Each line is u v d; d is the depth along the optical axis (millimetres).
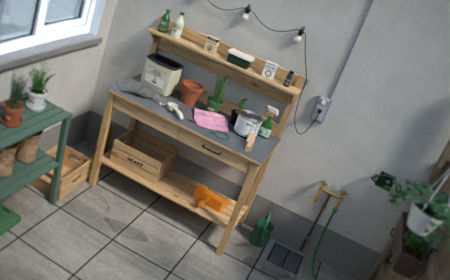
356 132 3190
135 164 3400
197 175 3731
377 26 2915
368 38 2961
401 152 3123
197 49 3204
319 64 3128
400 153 3127
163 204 3601
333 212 3314
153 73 3285
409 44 2880
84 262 2781
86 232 3025
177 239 3293
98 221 3166
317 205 3465
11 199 3017
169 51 3427
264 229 3438
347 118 3180
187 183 3558
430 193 1838
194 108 3266
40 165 2886
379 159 3193
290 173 3456
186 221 3512
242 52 3203
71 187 3306
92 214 3207
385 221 3320
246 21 3202
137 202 3511
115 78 3706
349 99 3134
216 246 3369
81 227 3049
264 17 3150
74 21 3262
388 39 2918
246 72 3132
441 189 2827
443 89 2892
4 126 2477
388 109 3063
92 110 3885
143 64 3580
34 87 2710
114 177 3689
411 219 1817
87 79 3622
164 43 3420
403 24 2853
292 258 3534
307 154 3364
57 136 3563
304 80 3149
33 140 2776
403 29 2863
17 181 2663
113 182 3626
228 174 3635
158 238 3233
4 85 2686
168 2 3347
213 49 3203
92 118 3909
